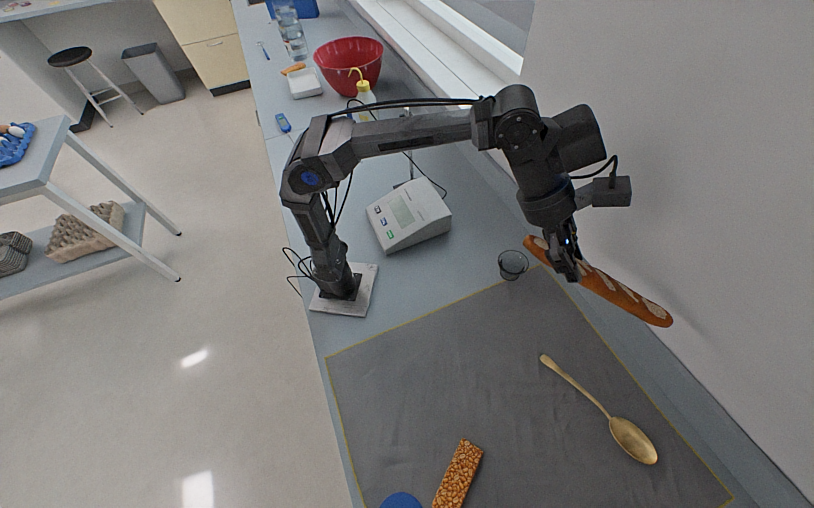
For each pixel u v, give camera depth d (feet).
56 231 5.335
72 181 8.256
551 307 2.371
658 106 1.465
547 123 1.180
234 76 9.977
